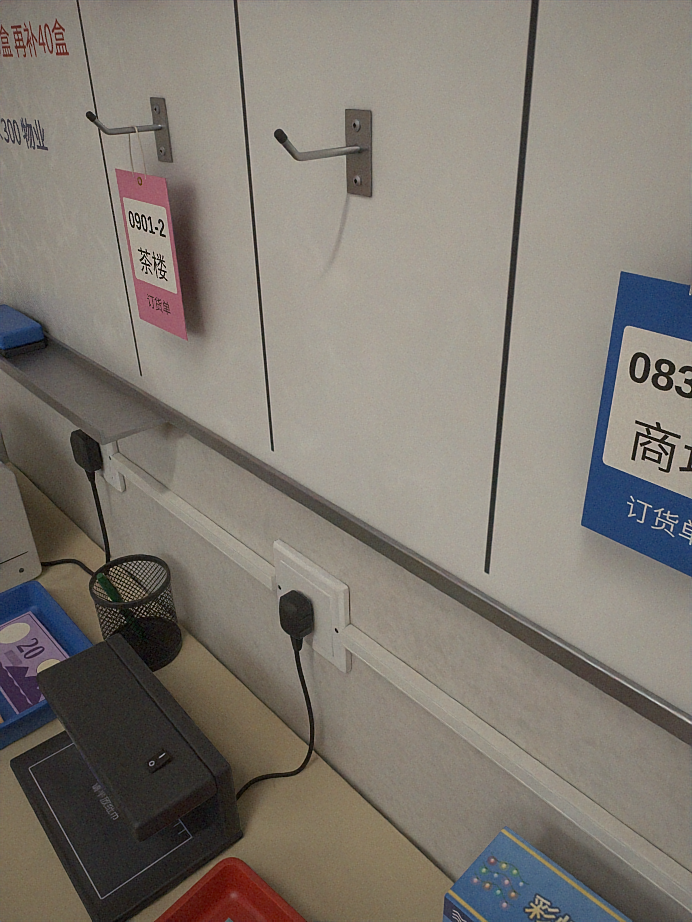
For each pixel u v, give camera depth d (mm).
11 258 816
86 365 747
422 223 355
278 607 632
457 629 470
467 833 548
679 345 258
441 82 319
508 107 299
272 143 417
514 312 333
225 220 479
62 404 661
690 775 369
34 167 681
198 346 565
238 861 566
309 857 599
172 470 722
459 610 462
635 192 273
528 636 396
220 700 745
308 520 561
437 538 431
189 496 713
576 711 415
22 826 627
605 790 420
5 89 669
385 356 409
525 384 343
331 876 584
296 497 527
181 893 575
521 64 288
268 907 547
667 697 344
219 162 461
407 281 376
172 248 498
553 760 445
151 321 560
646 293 260
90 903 555
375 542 473
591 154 280
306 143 396
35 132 650
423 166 342
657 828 399
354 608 556
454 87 315
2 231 808
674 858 397
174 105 476
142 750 579
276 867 592
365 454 454
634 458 287
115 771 562
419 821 598
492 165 315
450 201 338
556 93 282
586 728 413
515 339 338
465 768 520
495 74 298
